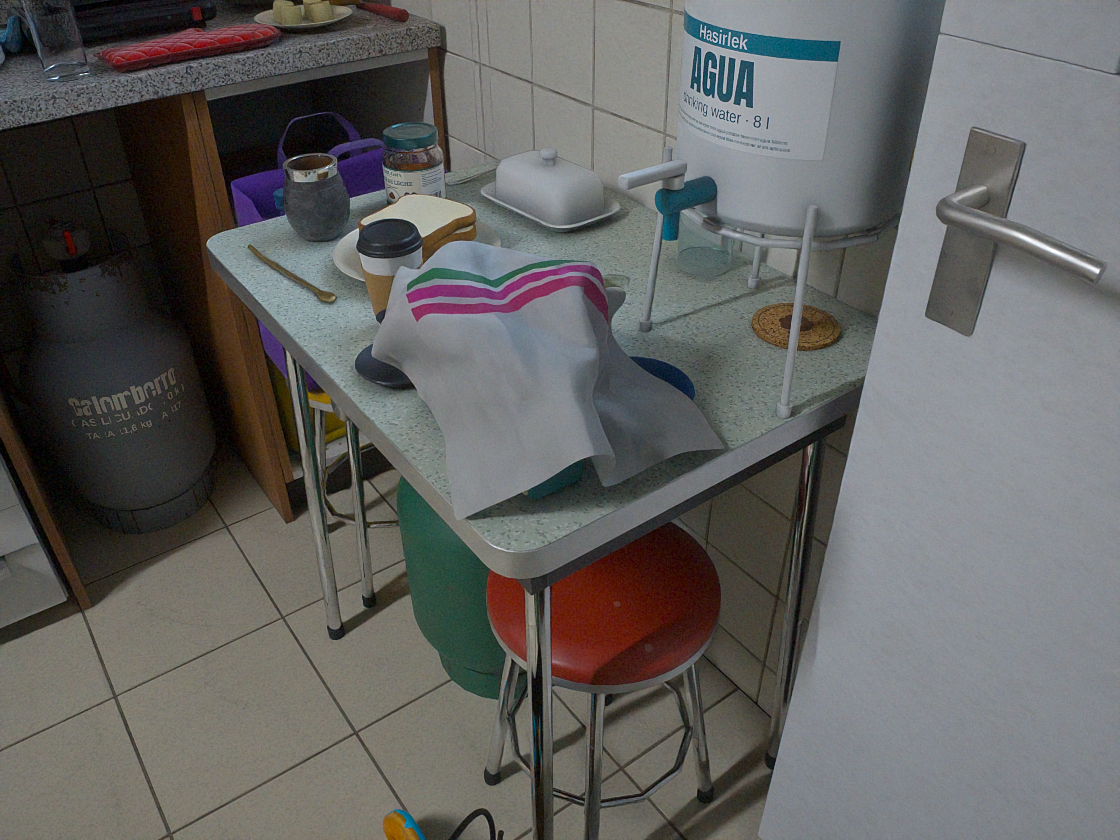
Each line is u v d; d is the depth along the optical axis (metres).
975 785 0.860
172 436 1.680
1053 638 0.726
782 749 1.121
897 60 0.658
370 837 1.264
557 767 1.356
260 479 1.859
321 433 1.613
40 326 1.536
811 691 1.028
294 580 1.676
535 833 1.013
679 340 0.919
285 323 0.954
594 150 1.272
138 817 1.285
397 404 0.829
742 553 1.330
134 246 1.938
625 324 0.947
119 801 1.305
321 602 1.631
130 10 1.385
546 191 1.126
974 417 0.715
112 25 1.372
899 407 0.775
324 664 1.516
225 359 1.709
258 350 1.577
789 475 1.182
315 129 2.037
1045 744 0.771
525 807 1.302
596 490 0.729
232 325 1.548
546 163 1.159
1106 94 0.546
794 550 1.089
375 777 1.342
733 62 0.680
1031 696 0.766
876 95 0.668
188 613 1.609
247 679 1.490
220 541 1.763
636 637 0.976
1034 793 0.801
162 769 1.350
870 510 0.848
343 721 1.424
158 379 1.612
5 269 1.800
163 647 1.545
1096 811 0.749
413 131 1.141
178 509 1.792
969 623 0.796
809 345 0.899
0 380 1.813
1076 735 0.740
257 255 1.082
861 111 0.673
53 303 1.496
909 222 0.700
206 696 1.462
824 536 1.168
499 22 1.348
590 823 1.117
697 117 0.734
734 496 1.297
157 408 1.631
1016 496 0.708
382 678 1.493
